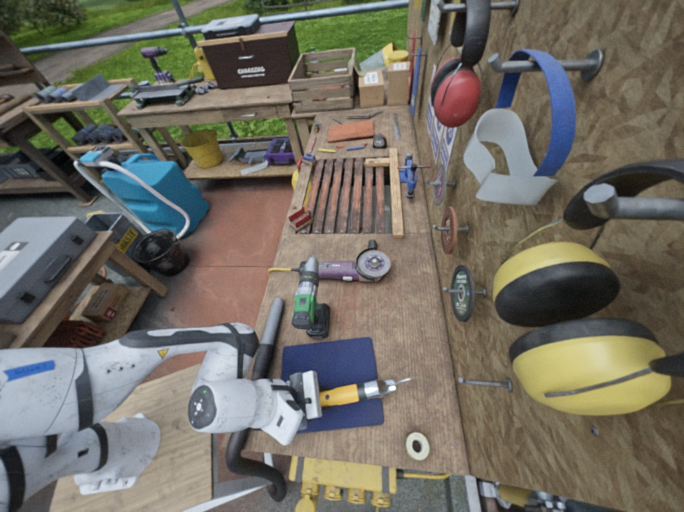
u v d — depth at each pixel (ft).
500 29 1.531
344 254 3.390
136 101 6.607
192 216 7.686
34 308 4.155
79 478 2.327
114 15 101.890
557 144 0.828
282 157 7.926
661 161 0.430
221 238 7.524
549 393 0.591
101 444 2.124
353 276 3.006
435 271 3.090
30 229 4.663
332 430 2.262
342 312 2.909
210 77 6.694
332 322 2.851
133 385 1.355
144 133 7.182
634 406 0.534
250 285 6.431
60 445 1.988
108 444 2.187
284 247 3.575
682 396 0.616
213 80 7.380
